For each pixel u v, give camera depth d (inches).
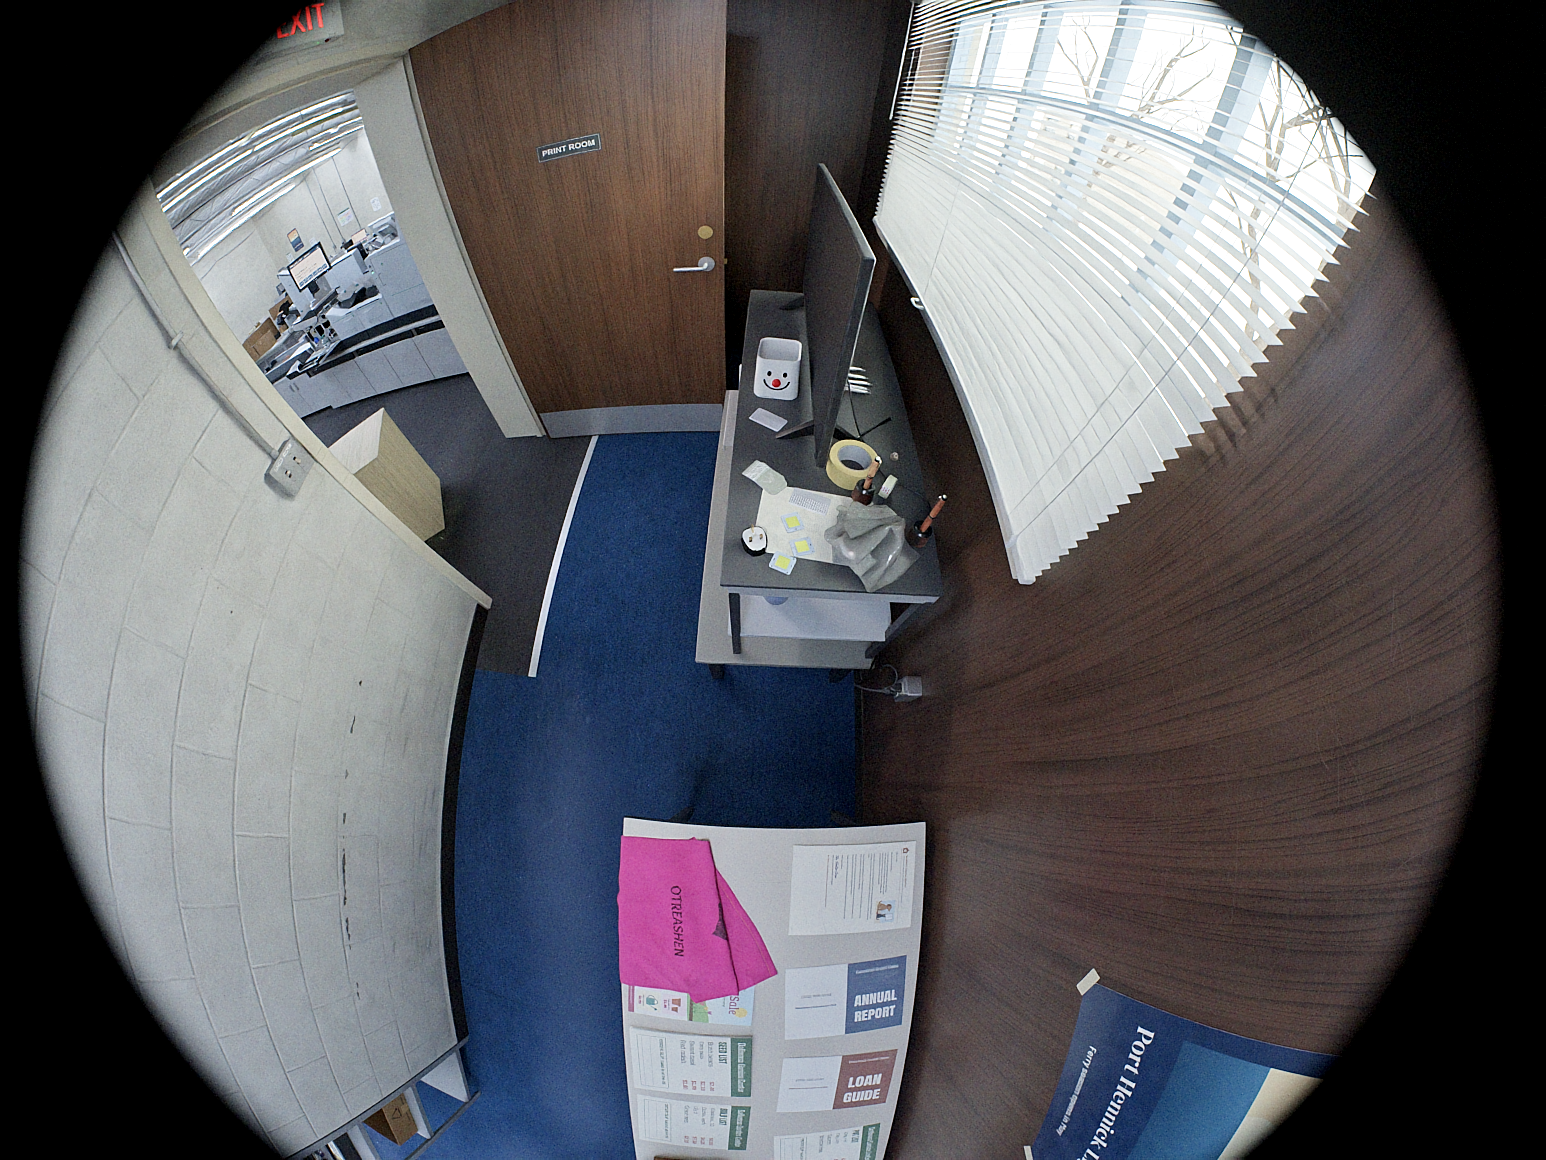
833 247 25.96
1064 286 15.30
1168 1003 5.48
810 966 26.53
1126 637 14.92
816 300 36.04
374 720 38.13
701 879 29.27
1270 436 6.47
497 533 74.79
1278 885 3.82
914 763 39.52
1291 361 4.57
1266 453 6.81
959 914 24.69
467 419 88.61
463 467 81.80
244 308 96.30
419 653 48.79
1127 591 15.02
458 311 52.16
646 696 64.05
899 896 29.17
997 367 24.18
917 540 33.79
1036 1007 12.74
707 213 42.85
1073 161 13.64
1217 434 9.03
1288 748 5.49
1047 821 18.37
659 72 21.96
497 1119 23.41
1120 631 15.36
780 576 33.11
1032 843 19.13
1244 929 4.28
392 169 22.85
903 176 34.24
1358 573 3.33
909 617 38.70
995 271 21.88
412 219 32.64
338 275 73.43
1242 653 8.31
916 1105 17.15
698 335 63.55
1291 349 4.38
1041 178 13.50
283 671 24.02
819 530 34.99
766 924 28.19
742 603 46.44
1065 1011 10.63
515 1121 24.37
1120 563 15.53
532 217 38.77
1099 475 15.84
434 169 26.41
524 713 61.34
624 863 29.62
